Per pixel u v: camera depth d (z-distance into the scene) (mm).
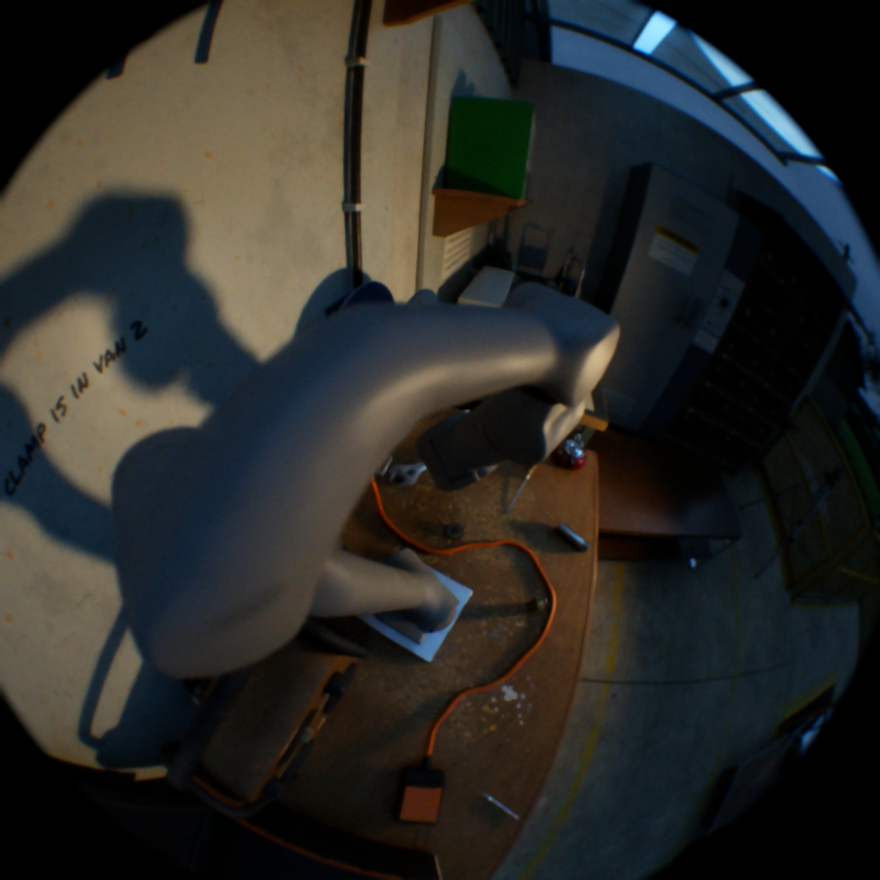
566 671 388
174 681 233
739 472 1896
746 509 1610
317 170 265
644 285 1299
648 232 1074
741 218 667
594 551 544
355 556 188
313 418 61
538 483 655
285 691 218
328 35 99
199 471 52
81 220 64
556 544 556
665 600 1222
